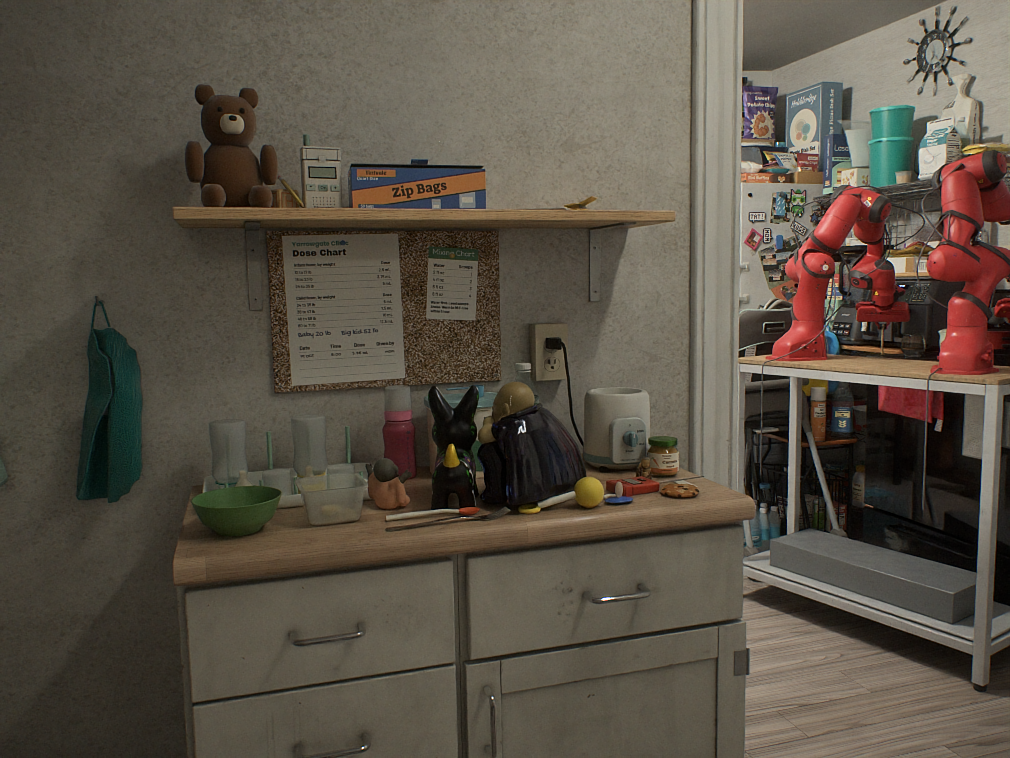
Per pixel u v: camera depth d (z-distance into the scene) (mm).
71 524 1492
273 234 1531
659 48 1728
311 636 1195
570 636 1317
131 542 1525
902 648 2790
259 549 1160
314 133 1544
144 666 1555
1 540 1461
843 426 3802
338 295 1577
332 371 1588
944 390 2504
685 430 1840
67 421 1473
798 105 4447
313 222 1418
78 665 1520
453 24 1598
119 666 1541
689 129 1767
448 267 1633
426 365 1642
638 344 1785
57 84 1414
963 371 2514
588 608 1321
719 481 1859
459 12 1599
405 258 1607
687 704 1401
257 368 1558
